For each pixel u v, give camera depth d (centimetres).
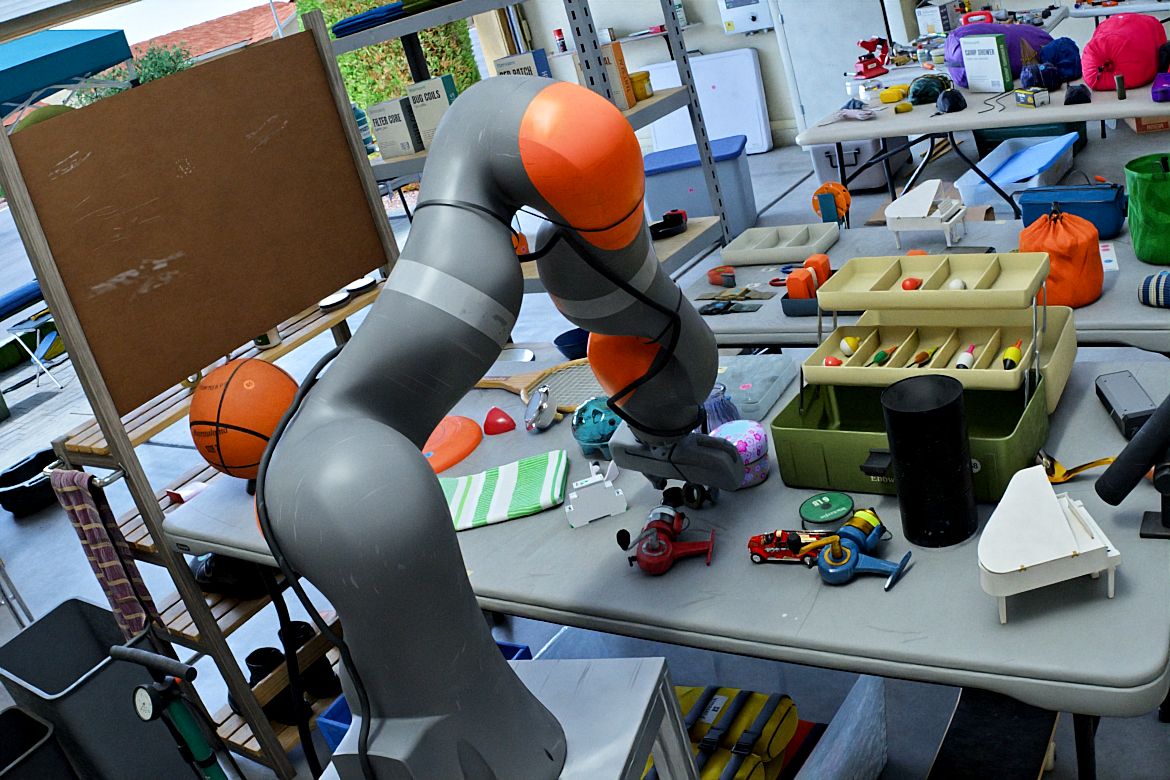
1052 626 110.2
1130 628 105.6
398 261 105.2
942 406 121.5
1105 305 180.7
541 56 247.3
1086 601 112.1
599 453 181.5
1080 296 181.1
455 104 111.2
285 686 237.2
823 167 559.1
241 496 205.8
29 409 628.8
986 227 235.5
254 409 193.7
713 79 715.4
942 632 115.2
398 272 103.6
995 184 453.3
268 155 232.6
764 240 257.0
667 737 128.3
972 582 121.8
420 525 96.7
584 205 106.2
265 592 235.2
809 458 149.3
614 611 137.8
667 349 127.8
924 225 228.4
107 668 207.8
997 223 236.0
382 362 102.3
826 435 145.7
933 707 205.1
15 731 214.2
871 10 620.0
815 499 144.5
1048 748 172.4
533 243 301.3
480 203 106.9
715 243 544.8
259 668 237.5
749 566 138.4
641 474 170.5
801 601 128.3
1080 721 119.5
